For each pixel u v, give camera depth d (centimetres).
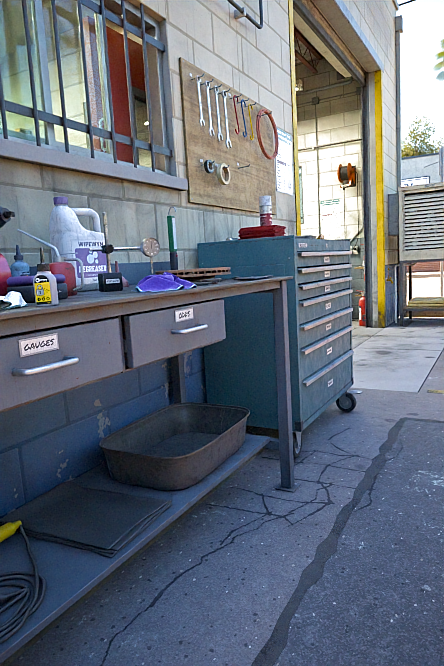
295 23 481.5
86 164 175.7
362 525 173.1
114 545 127.5
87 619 134.1
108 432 192.5
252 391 234.9
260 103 306.8
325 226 757.2
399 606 132.1
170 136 228.6
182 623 130.5
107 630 129.6
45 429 165.8
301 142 756.8
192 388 244.4
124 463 163.8
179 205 231.9
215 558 158.6
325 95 728.8
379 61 589.8
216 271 182.1
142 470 160.8
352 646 119.5
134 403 205.8
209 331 146.4
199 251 238.2
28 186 158.3
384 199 632.1
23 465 158.3
